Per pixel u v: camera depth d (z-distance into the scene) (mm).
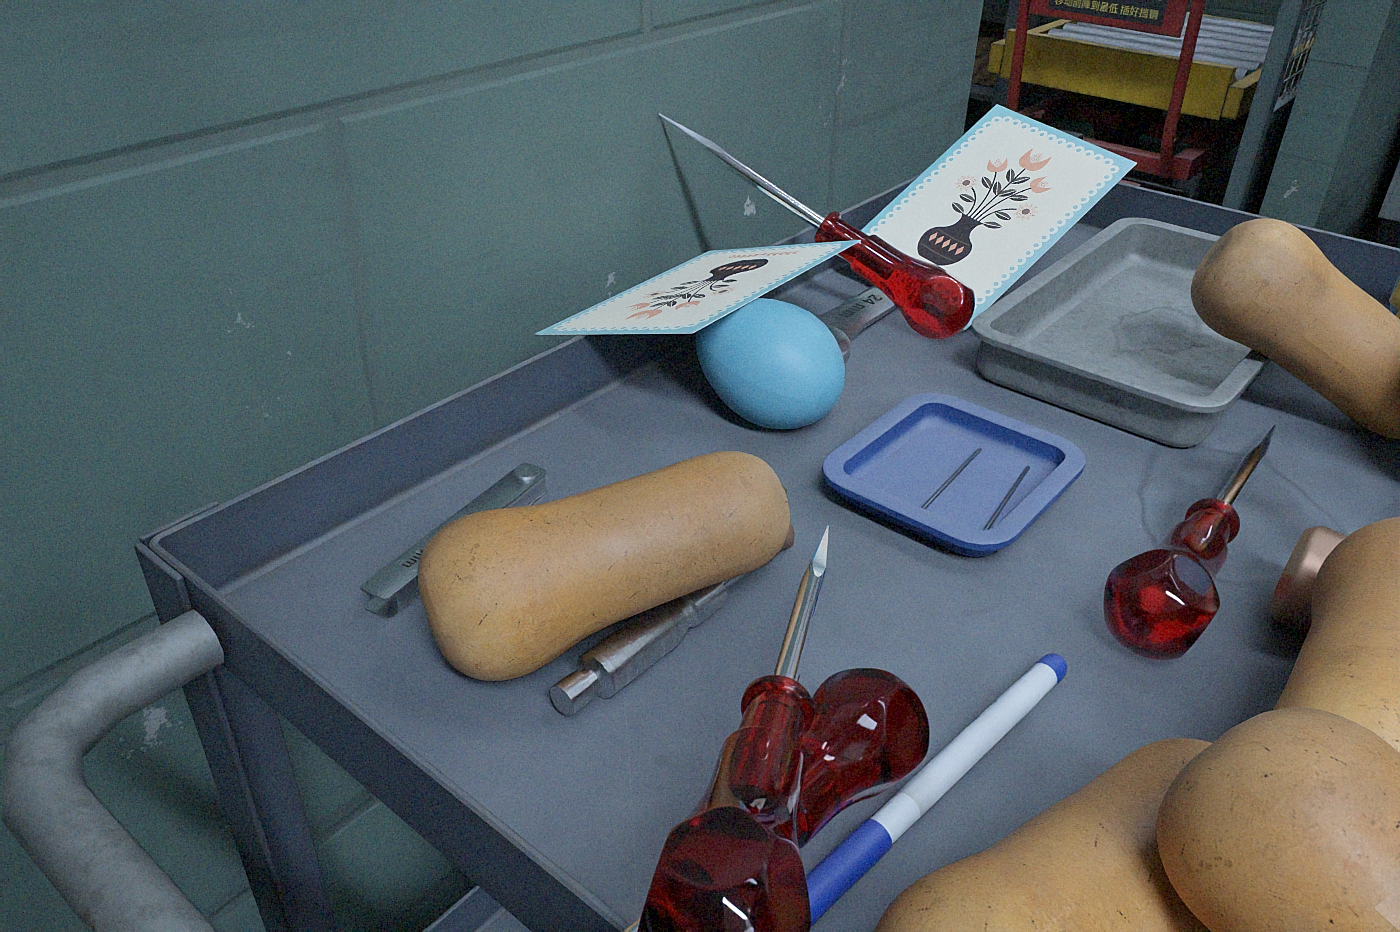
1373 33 2204
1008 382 556
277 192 459
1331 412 548
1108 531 460
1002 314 569
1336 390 514
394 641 396
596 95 580
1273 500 482
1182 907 264
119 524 459
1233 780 236
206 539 403
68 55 379
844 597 421
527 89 543
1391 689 279
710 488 374
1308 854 223
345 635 398
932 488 477
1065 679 386
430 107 502
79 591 456
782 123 720
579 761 351
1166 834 249
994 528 435
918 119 860
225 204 443
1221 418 541
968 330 617
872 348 596
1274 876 225
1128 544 453
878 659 393
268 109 442
